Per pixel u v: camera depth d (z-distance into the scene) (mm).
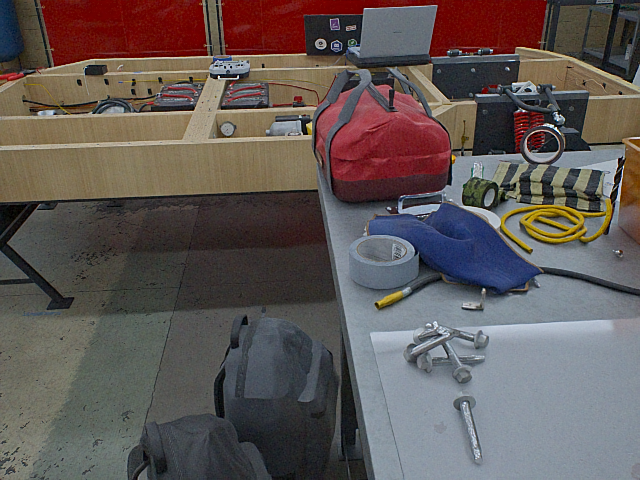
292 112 2398
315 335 2354
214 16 6736
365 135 1232
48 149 2028
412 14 2923
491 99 2431
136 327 2421
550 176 1336
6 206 2512
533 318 926
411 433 720
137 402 2042
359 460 1807
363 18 2889
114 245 3045
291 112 2398
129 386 2113
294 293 2624
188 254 2950
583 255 1096
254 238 3089
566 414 745
